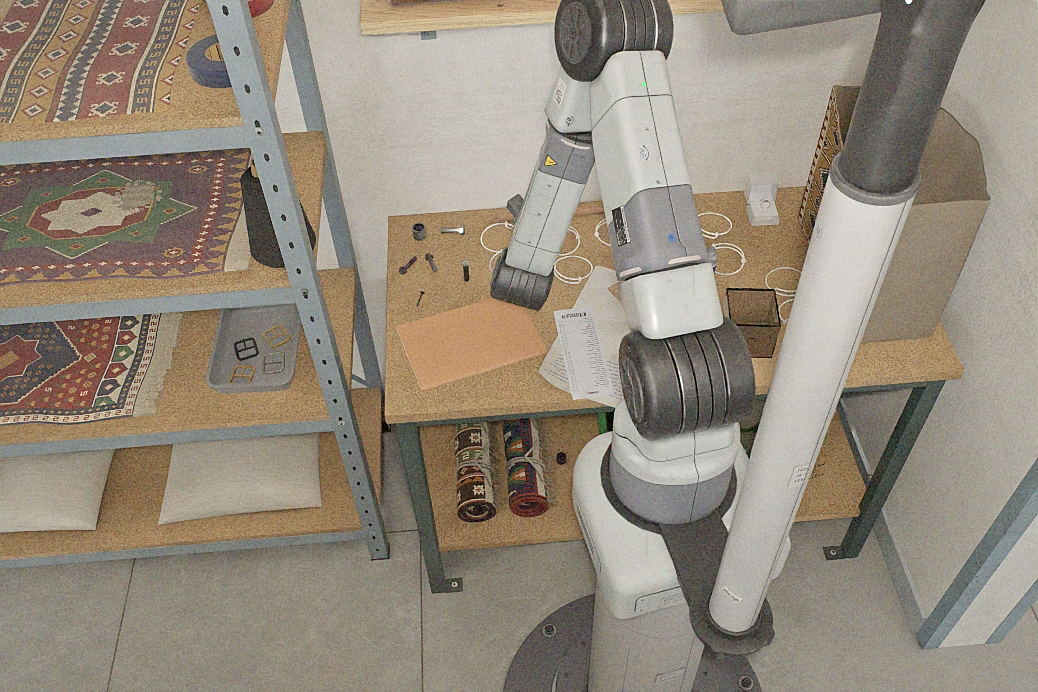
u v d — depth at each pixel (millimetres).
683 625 1242
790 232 1683
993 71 1416
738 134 1668
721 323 980
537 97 1578
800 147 1700
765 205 1696
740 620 981
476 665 1816
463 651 1835
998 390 1471
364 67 1510
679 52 1534
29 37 1272
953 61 496
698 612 1031
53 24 1292
